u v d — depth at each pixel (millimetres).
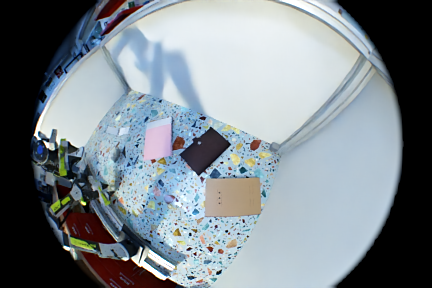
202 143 513
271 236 232
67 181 519
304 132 303
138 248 249
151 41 269
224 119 561
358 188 64
